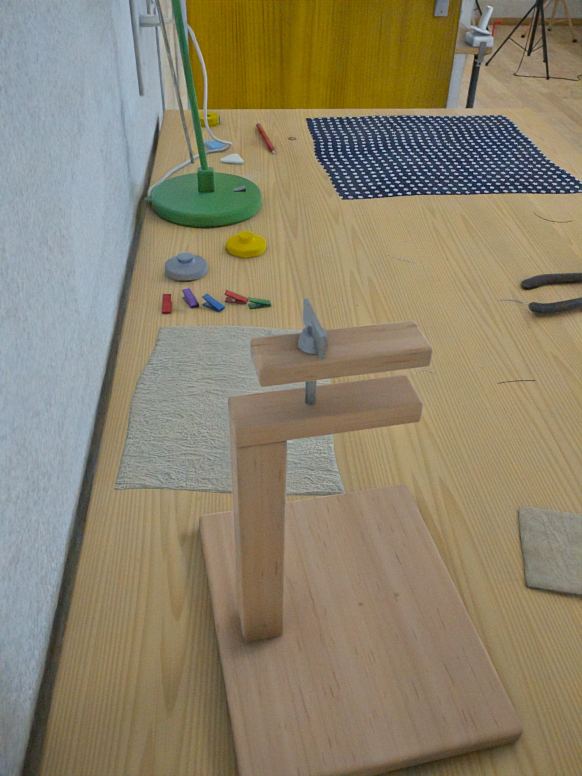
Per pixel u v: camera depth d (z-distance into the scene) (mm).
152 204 1055
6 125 455
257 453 372
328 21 2264
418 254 969
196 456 647
